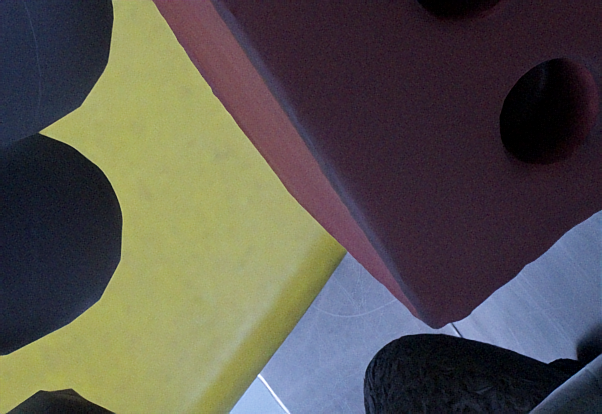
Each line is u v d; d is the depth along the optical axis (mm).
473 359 325
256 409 556
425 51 139
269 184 247
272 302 247
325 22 134
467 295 152
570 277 309
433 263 149
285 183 192
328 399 542
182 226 243
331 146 140
